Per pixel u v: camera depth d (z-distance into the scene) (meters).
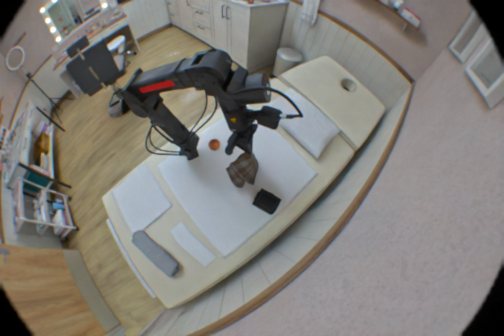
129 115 1.592
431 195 0.159
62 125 1.526
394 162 0.393
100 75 0.999
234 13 1.186
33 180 0.716
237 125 0.375
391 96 1.013
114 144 1.458
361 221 0.328
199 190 0.681
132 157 1.420
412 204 0.197
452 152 0.146
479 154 0.070
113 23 1.303
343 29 0.966
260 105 0.851
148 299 0.966
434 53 0.447
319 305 0.189
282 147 0.769
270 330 0.195
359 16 0.762
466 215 0.066
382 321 0.079
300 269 0.339
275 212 0.666
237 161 0.477
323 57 1.085
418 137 0.326
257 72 1.878
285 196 0.691
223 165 0.725
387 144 0.531
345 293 0.173
